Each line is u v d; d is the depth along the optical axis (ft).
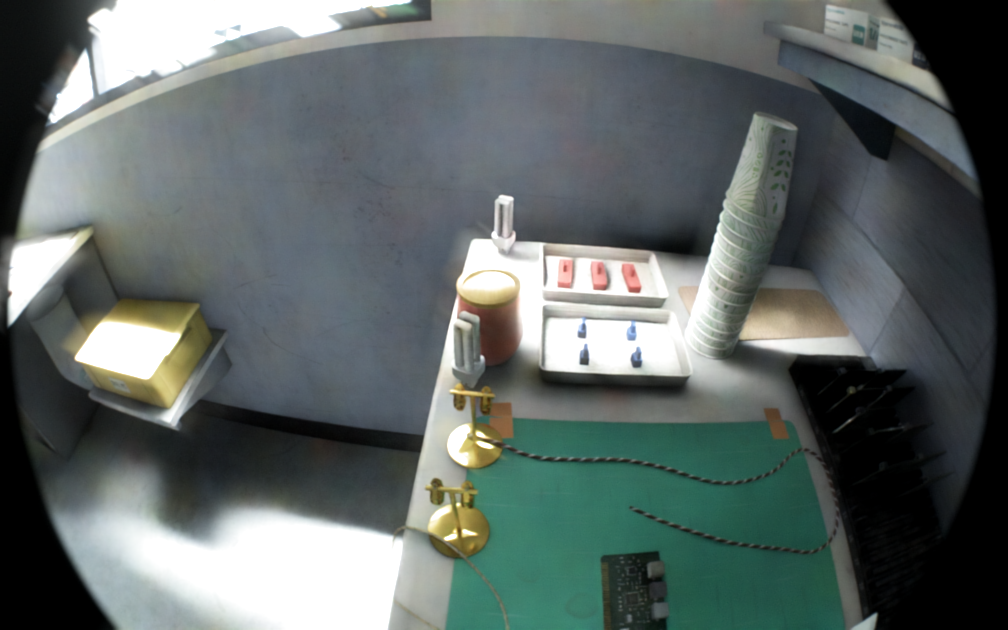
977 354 1.008
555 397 1.752
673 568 1.182
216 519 3.800
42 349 3.474
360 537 3.904
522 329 1.825
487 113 2.434
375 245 3.083
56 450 3.574
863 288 1.970
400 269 3.204
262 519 3.909
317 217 2.954
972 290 1.054
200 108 2.371
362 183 2.772
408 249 3.089
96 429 4.368
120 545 3.184
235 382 4.328
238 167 2.694
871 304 1.890
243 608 3.086
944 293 1.261
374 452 4.705
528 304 2.194
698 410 1.686
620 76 2.212
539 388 1.788
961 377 1.108
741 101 2.183
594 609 1.099
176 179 2.741
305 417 4.573
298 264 3.232
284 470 4.417
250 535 3.737
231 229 3.044
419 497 1.406
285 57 2.189
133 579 2.922
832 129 2.141
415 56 2.216
